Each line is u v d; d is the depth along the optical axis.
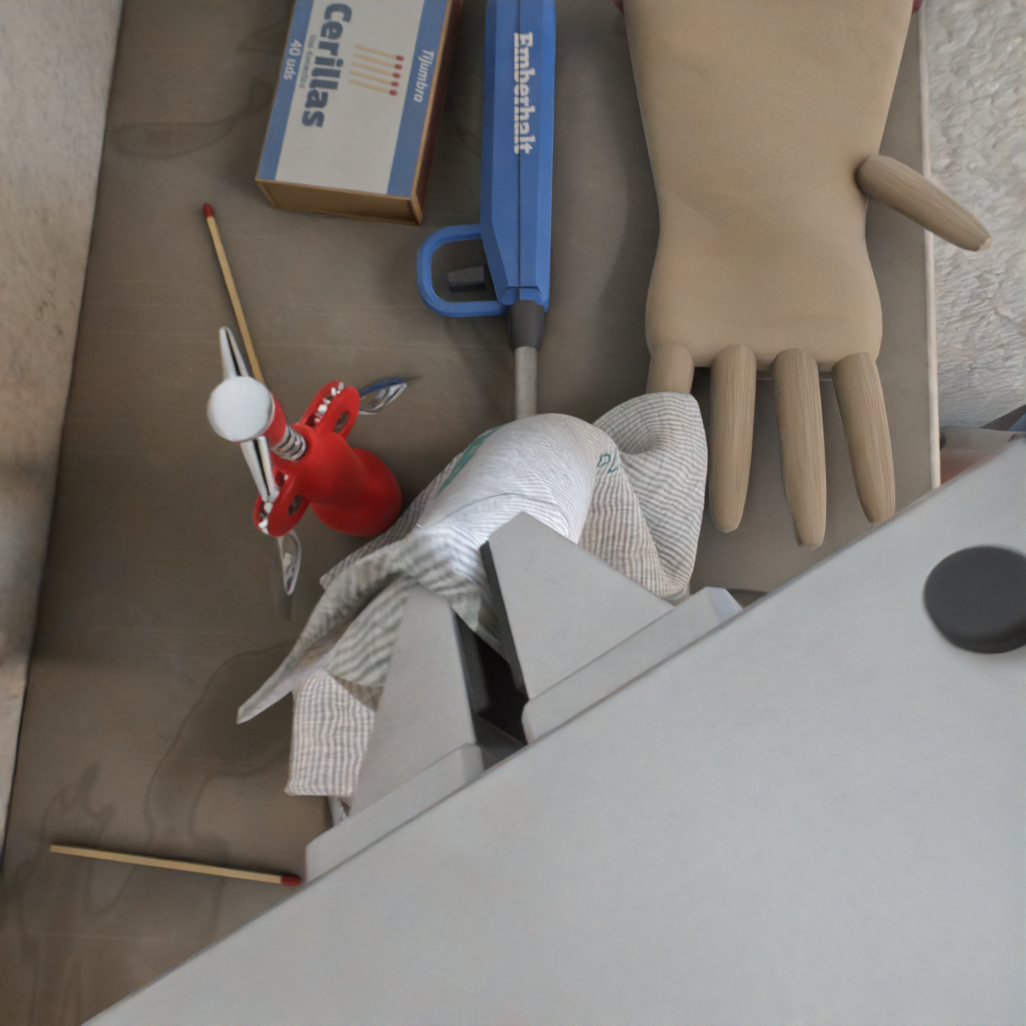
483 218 0.322
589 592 0.090
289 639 0.317
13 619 0.311
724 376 0.305
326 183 0.323
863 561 0.051
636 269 0.335
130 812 0.309
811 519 0.289
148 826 0.308
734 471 0.297
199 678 0.316
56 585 0.324
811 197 0.315
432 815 0.060
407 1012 0.052
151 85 0.357
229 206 0.346
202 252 0.343
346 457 0.249
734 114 0.321
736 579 0.314
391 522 0.315
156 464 0.330
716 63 0.323
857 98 0.325
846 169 0.322
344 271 0.340
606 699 0.057
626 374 0.328
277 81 0.331
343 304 0.337
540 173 0.321
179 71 0.357
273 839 0.305
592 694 0.078
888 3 0.321
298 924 0.062
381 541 0.316
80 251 0.342
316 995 0.057
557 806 0.054
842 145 0.323
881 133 0.327
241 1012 0.060
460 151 0.346
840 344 0.305
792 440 0.297
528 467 0.174
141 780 0.311
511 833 0.055
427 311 0.335
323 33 0.333
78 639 0.320
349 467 0.252
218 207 0.346
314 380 0.333
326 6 0.335
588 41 0.352
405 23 0.333
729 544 0.316
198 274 0.342
